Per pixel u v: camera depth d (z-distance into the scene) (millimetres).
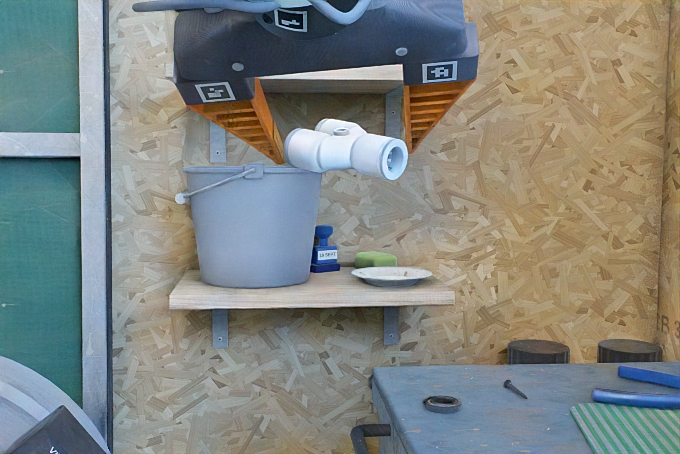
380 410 796
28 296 1133
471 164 1299
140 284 1271
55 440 791
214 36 376
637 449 619
